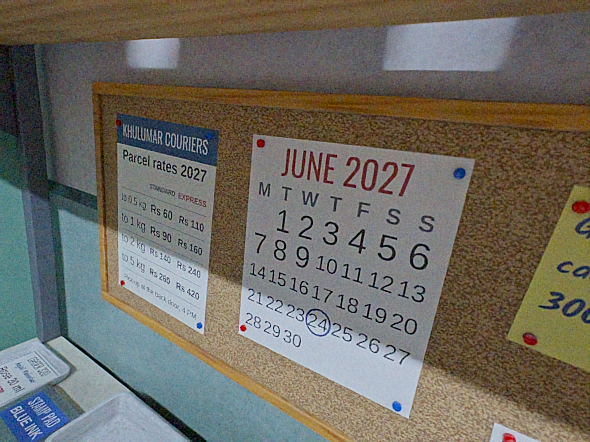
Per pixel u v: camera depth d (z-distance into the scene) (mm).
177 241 398
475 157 218
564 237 200
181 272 405
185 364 453
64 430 403
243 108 312
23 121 490
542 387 221
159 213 407
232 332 376
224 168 338
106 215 476
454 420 257
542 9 154
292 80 290
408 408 275
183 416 479
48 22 304
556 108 188
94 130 444
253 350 362
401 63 241
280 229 313
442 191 231
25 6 267
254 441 404
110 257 490
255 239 331
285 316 328
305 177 288
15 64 467
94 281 551
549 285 208
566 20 191
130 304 484
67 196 548
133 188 427
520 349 224
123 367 549
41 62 513
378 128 248
